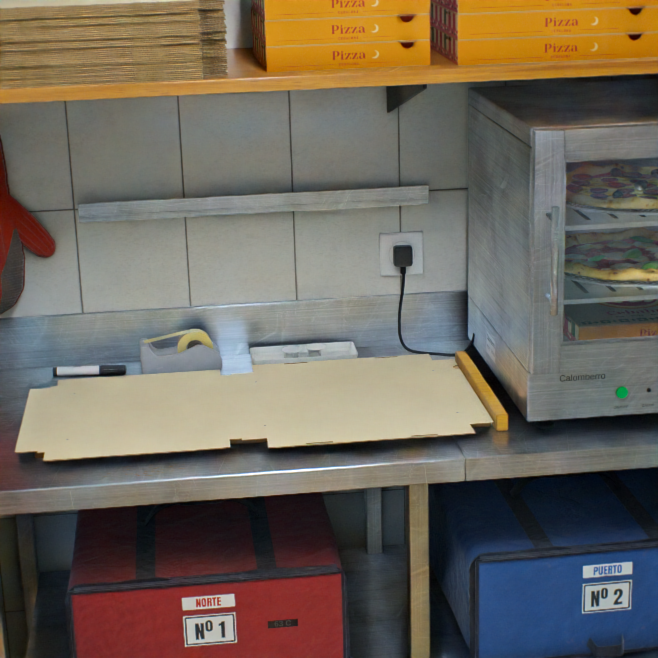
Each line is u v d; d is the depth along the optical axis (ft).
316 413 7.925
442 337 9.231
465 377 8.469
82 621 7.701
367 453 7.487
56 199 8.738
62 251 8.836
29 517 9.116
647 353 7.500
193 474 7.290
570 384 7.580
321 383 8.394
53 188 8.716
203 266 8.964
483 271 8.459
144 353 8.738
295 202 8.803
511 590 7.932
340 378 8.468
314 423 7.780
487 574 7.882
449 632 8.452
